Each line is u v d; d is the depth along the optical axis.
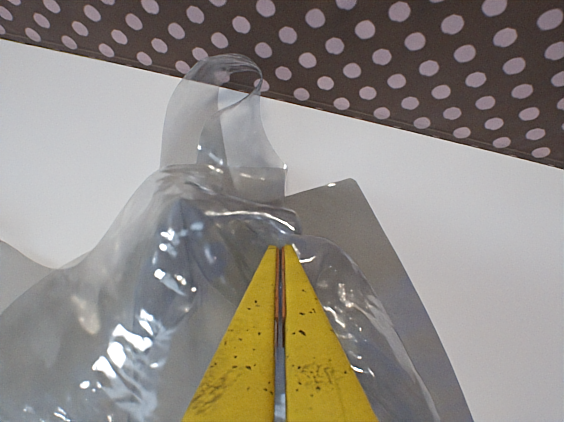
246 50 0.307
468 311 0.268
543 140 0.318
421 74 0.289
